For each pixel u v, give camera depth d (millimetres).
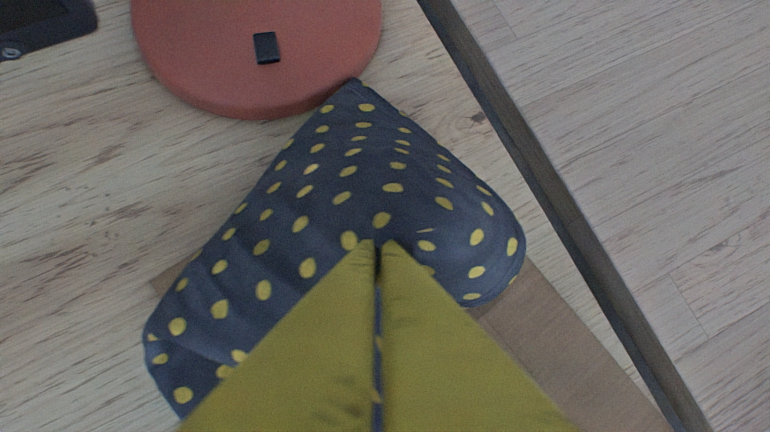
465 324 110
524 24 344
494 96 347
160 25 299
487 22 342
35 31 193
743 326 300
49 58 308
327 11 308
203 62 294
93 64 310
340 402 82
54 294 272
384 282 138
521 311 286
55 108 300
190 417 79
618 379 281
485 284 225
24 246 277
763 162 331
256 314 203
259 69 295
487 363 94
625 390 280
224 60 294
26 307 269
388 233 169
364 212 181
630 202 315
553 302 289
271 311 200
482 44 337
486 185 246
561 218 335
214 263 226
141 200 290
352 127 269
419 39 334
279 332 106
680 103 338
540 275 293
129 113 303
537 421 77
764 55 355
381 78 324
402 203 183
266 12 301
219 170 298
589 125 327
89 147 295
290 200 225
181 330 214
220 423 76
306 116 312
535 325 285
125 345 268
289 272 200
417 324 110
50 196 286
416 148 248
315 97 301
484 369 92
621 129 329
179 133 302
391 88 322
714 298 303
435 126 318
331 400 82
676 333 295
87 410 258
